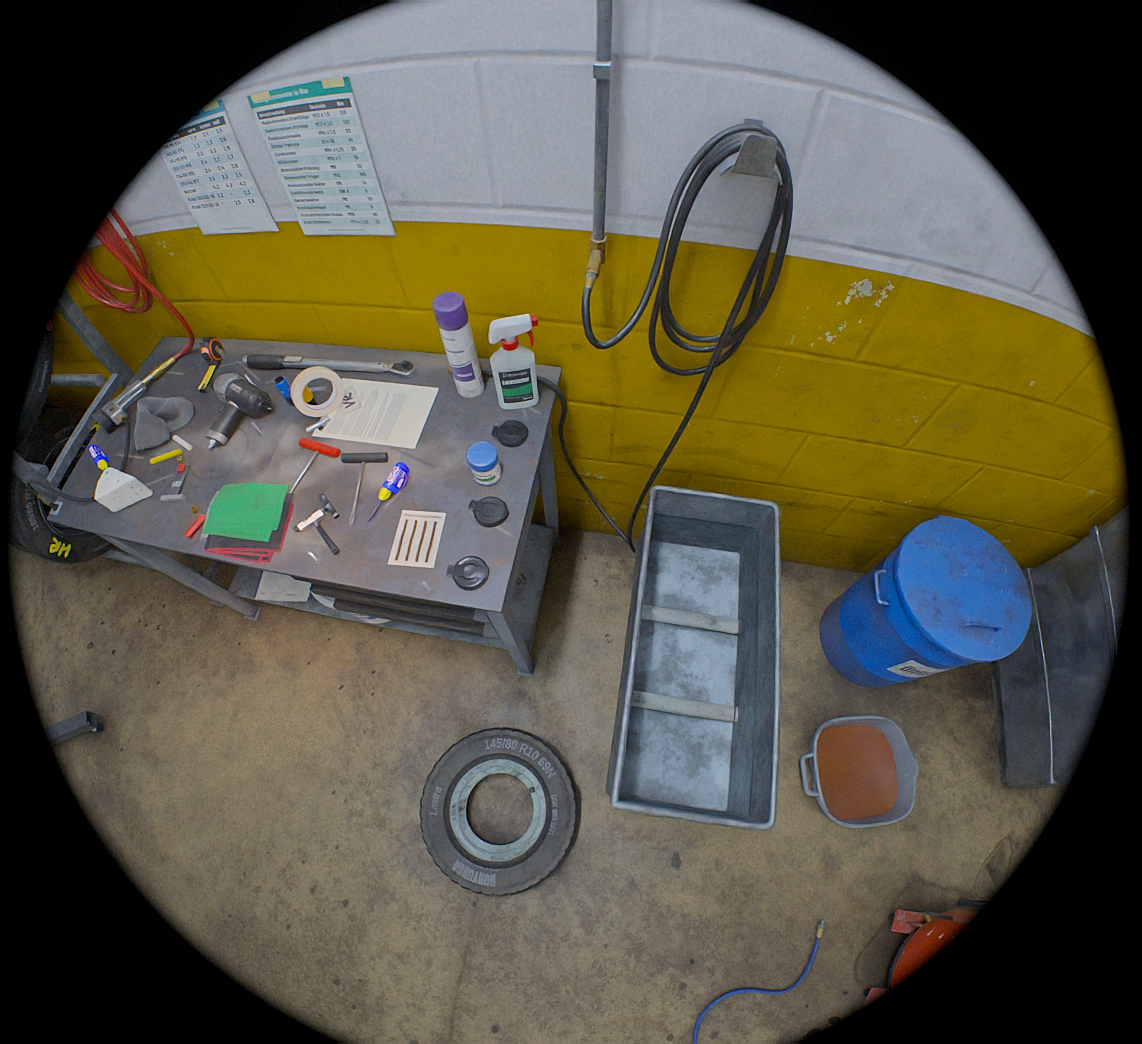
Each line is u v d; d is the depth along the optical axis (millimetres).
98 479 1042
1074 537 1339
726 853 1423
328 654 1729
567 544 1913
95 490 1027
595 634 1748
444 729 1610
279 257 994
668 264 798
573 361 1145
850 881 1364
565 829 1349
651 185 755
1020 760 1331
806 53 529
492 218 856
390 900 1373
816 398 1104
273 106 688
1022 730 1358
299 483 1018
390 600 1051
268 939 1301
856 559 1746
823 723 1509
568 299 992
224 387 1064
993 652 1121
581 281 948
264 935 1306
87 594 1841
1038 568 1427
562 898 1378
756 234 795
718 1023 1195
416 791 1522
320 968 1271
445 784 1405
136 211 887
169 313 1191
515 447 1049
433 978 1272
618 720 1288
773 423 1207
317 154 772
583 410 1294
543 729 1606
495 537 951
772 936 1307
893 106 557
